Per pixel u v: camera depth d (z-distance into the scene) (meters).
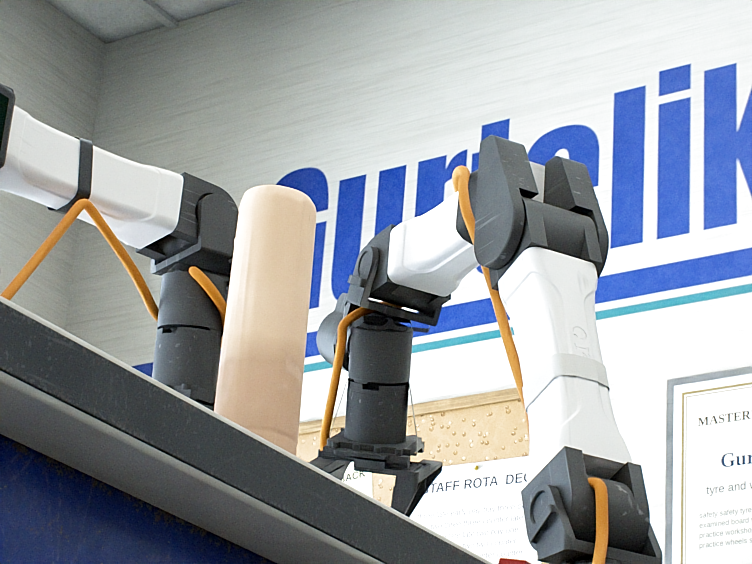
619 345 3.495
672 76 3.655
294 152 4.118
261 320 1.352
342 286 3.903
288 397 1.338
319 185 4.042
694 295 3.448
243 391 1.332
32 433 0.899
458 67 3.956
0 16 4.299
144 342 4.148
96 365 0.889
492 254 1.585
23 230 4.243
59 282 4.311
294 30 4.258
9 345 0.844
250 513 0.985
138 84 4.471
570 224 1.595
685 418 3.349
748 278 3.402
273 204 1.388
